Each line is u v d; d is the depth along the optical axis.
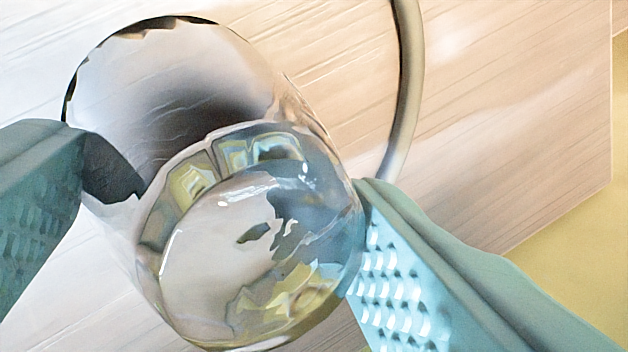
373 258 0.075
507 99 0.163
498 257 0.066
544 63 0.164
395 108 0.146
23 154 0.065
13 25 0.099
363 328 0.075
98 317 0.130
